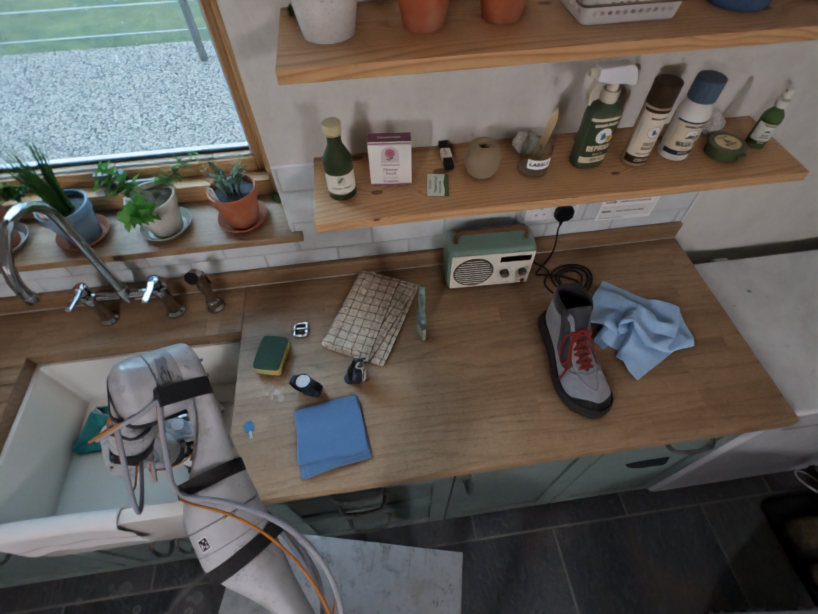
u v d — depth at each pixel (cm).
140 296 115.8
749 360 112.1
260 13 75.6
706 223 137.4
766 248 152.8
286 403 107.2
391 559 86.7
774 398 106.0
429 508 145.7
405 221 89.1
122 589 161.2
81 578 163.4
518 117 98.5
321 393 108.6
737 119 105.6
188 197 122.6
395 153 86.9
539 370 111.4
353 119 93.5
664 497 176.7
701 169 94.8
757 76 98.5
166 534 110.5
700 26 68.5
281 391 109.1
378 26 70.2
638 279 128.1
